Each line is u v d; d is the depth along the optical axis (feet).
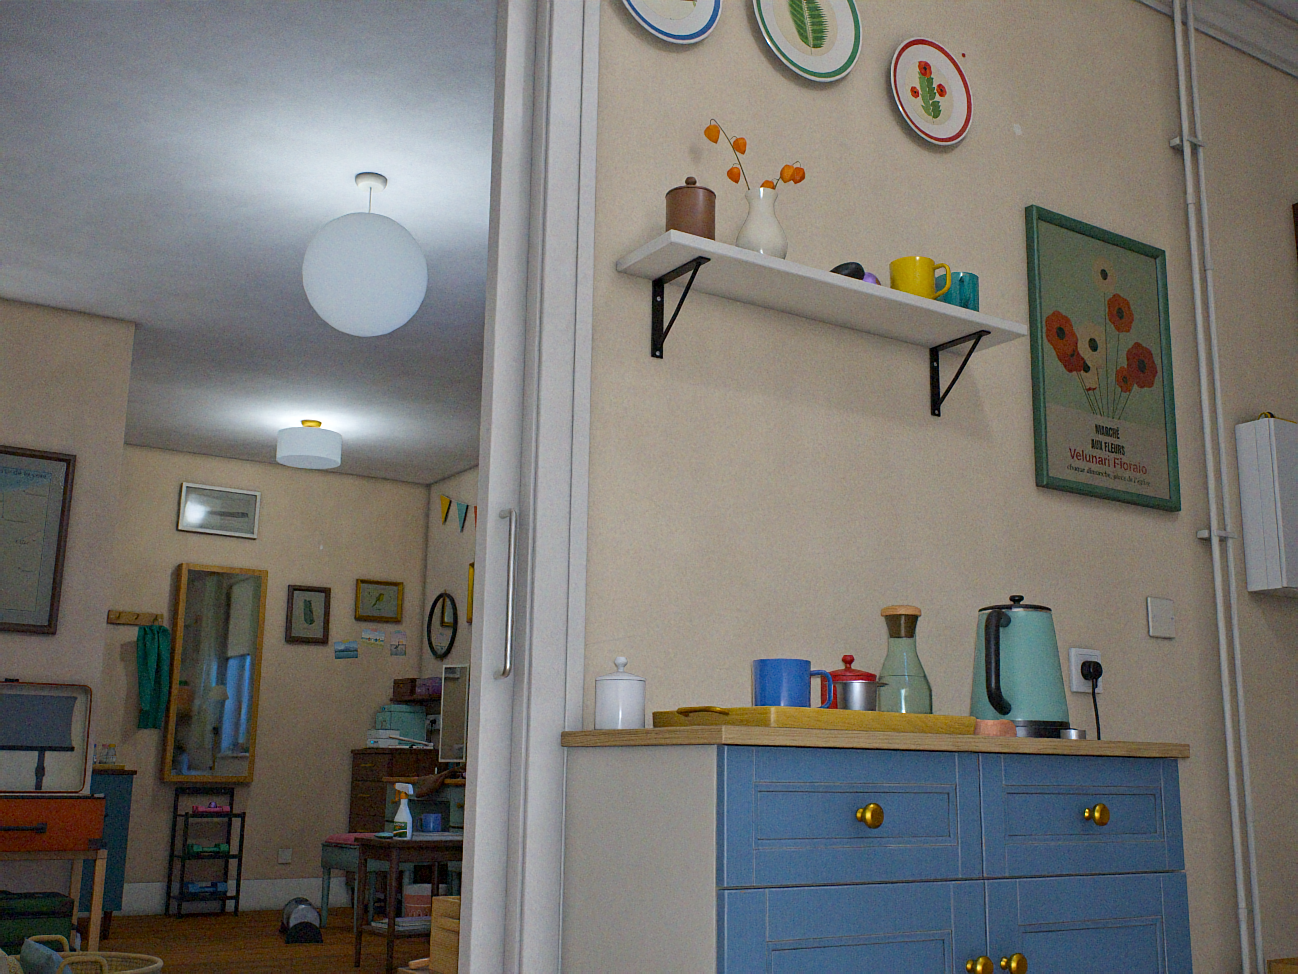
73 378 18.313
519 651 6.615
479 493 6.834
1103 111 9.818
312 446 23.501
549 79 7.179
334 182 14.297
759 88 8.013
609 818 6.128
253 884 25.850
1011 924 6.166
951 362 8.516
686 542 7.184
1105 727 8.731
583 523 6.796
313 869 26.566
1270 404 10.354
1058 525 8.808
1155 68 10.264
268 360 20.541
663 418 7.236
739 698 7.202
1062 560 8.773
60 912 15.833
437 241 15.843
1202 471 9.746
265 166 13.942
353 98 12.507
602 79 7.391
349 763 27.307
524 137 7.210
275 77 12.149
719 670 7.162
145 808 25.078
